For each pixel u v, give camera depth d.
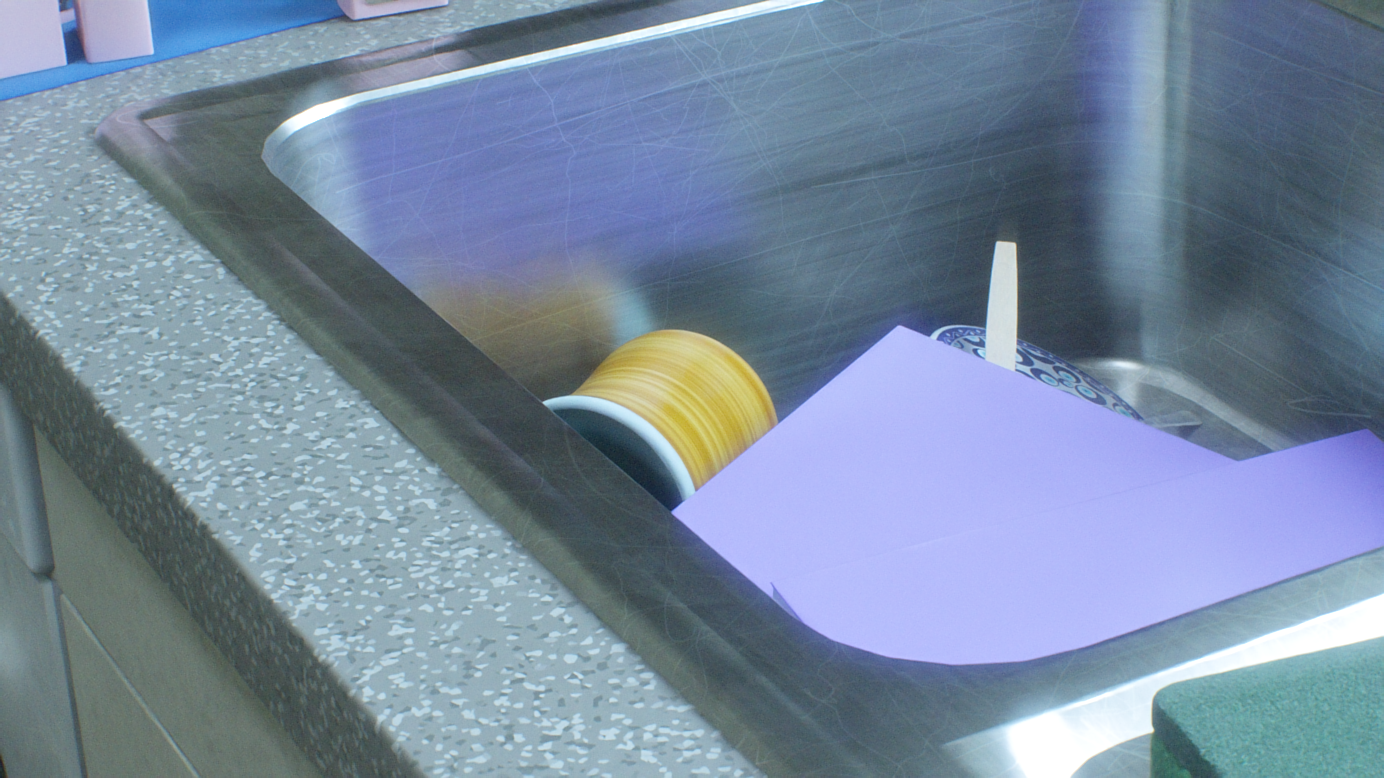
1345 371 1.156
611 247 1.150
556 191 1.132
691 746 0.712
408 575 0.788
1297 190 1.161
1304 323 1.172
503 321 1.138
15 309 0.945
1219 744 0.647
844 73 1.174
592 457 0.835
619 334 1.162
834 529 1.045
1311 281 1.164
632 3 1.153
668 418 1.088
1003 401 1.111
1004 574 1.013
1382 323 1.132
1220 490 1.057
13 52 1.118
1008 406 1.109
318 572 0.792
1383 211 1.120
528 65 1.112
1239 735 0.650
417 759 0.712
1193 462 1.086
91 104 1.096
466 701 0.734
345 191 1.091
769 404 1.130
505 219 1.125
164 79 1.115
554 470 0.830
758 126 1.163
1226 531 1.038
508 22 1.140
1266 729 0.652
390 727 0.725
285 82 1.097
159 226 0.996
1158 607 1.002
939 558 1.019
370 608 0.774
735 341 1.187
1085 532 1.034
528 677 0.742
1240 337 1.209
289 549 0.803
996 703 0.718
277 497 0.829
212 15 1.171
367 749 0.737
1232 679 0.669
